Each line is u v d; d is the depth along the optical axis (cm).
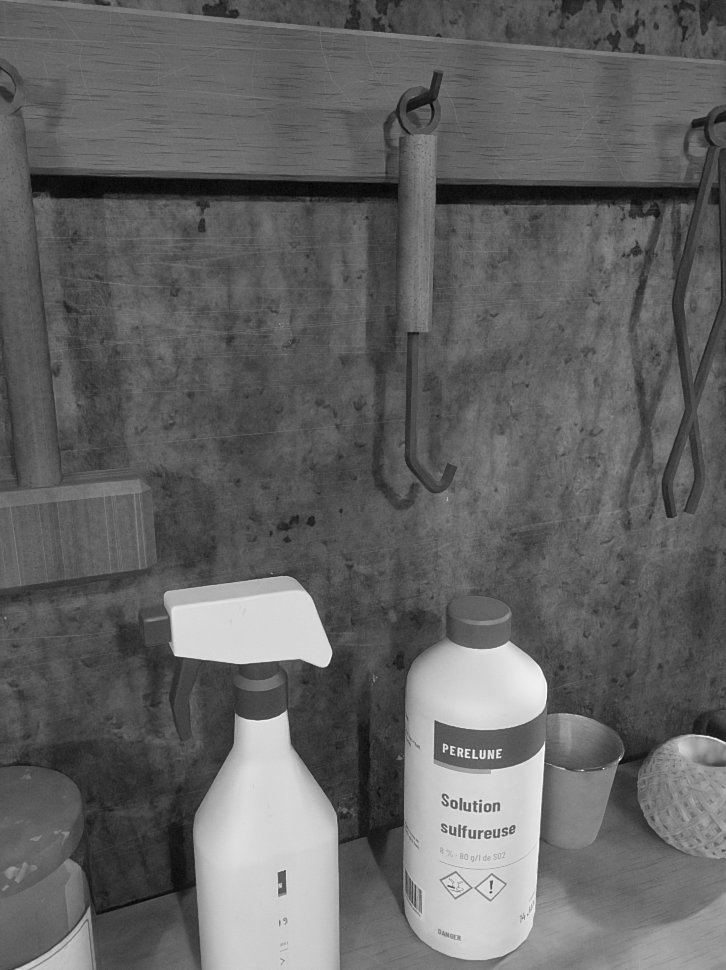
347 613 62.4
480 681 50.8
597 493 68.4
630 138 57.1
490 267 59.6
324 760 64.9
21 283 41.9
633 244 63.4
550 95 54.1
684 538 73.3
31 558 44.5
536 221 60.0
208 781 61.4
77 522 44.9
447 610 52.8
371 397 58.5
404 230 49.4
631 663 74.8
